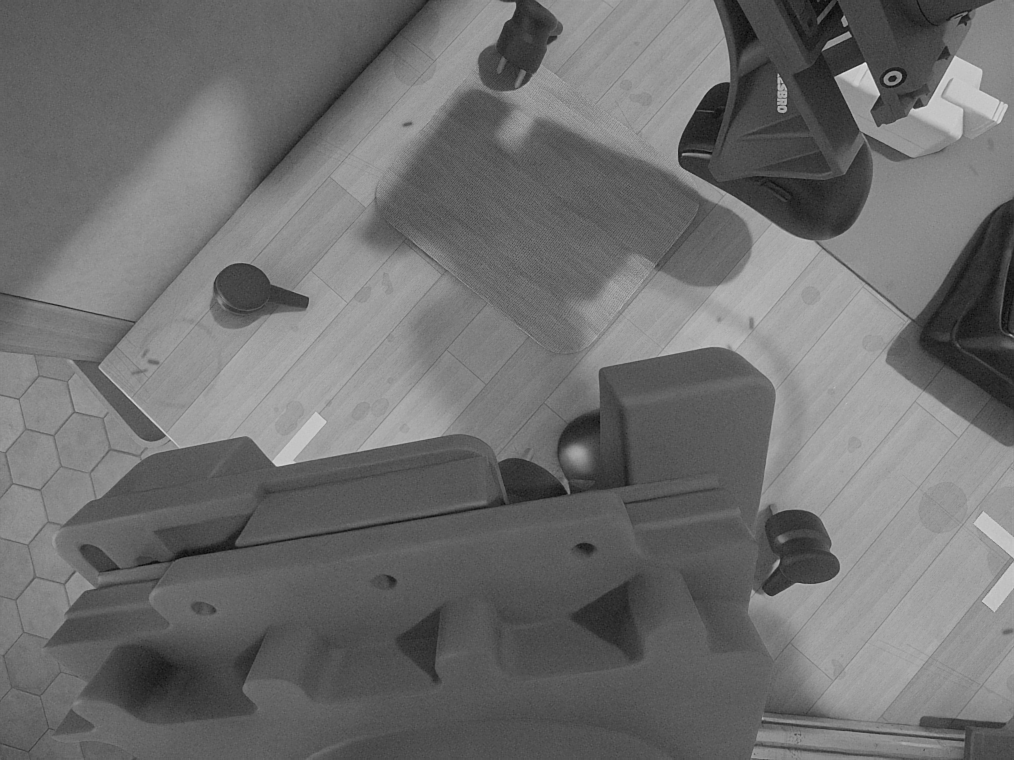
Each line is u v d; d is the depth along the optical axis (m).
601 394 0.064
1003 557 0.300
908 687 0.297
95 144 0.238
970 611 0.298
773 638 0.303
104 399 0.750
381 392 0.326
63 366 1.178
